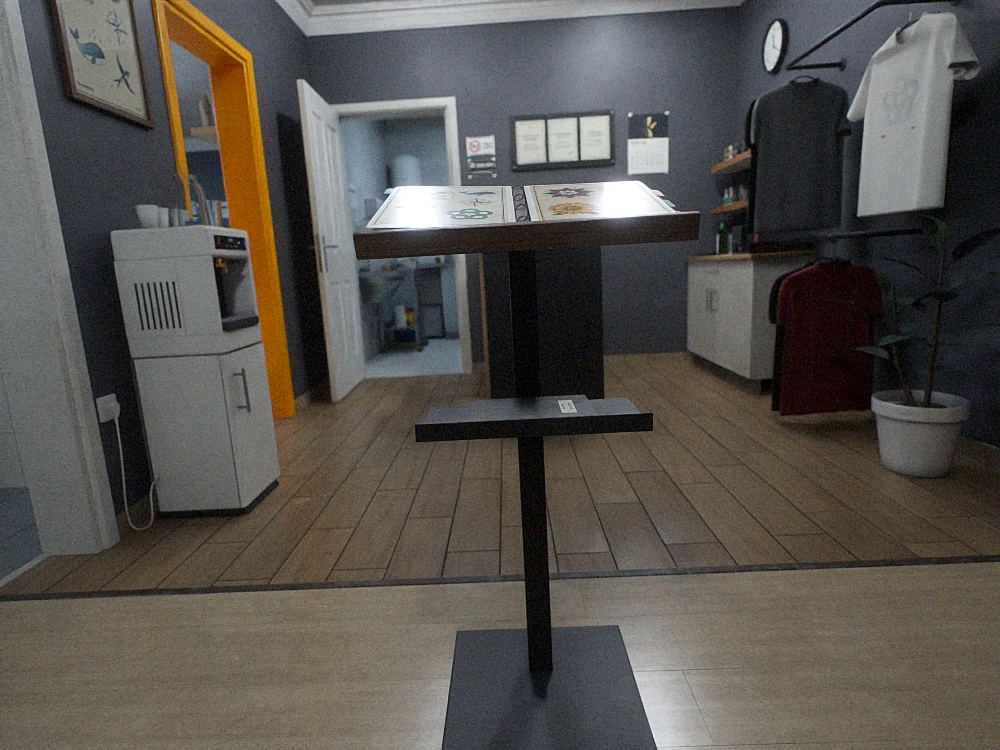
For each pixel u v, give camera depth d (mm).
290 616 1471
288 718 1132
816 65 2943
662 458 2457
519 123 4299
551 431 918
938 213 2353
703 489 2111
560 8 4133
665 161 4343
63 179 1816
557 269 2820
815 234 3289
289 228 3716
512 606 1459
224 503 2101
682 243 4452
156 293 1964
